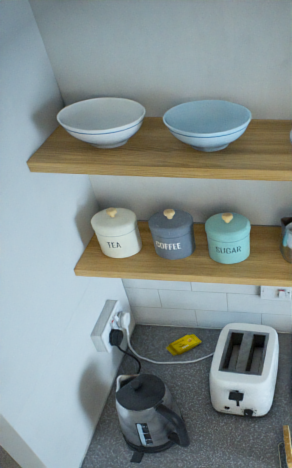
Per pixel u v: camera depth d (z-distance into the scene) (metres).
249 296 1.497
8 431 0.980
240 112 0.960
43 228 1.012
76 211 1.157
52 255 1.058
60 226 1.084
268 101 1.015
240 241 1.112
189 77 0.994
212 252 1.151
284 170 0.886
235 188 1.194
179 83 1.005
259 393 1.280
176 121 0.962
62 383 1.156
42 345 1.046
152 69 0.989
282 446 1.324
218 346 1.354
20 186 0.919
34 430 1.046
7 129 0.869
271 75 0.974
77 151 0.958
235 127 0.967
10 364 0.932
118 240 1.141
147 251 1.204
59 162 0.927
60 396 1.151
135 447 1.311
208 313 1.585
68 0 0.911
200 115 0.987
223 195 1.215
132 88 1.024
